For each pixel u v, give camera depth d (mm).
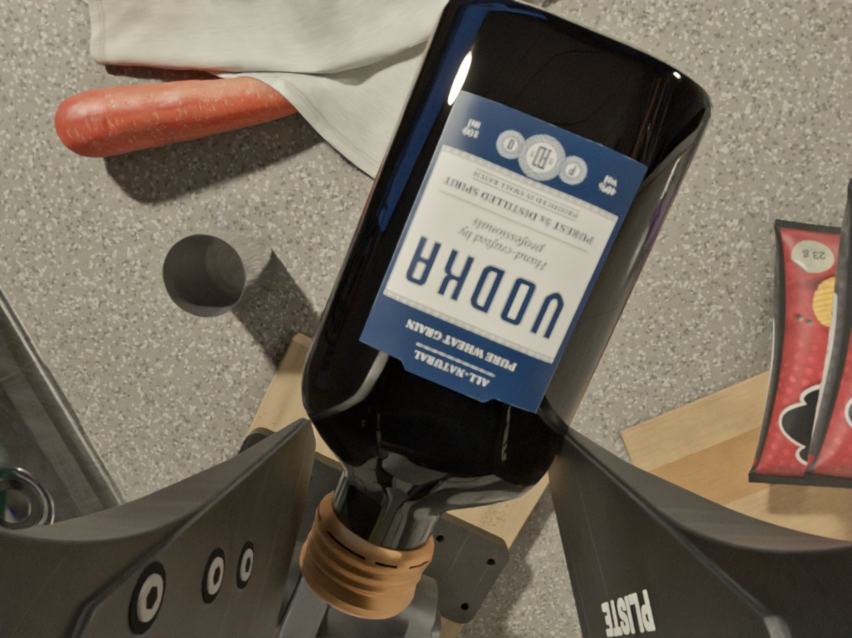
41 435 407
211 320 391
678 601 74
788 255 353
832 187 367
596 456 110
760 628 56
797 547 59
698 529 73
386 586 133
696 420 396
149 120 329
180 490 89
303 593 256
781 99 357
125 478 416
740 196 369
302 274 384
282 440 121
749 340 388
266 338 393
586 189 112
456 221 114
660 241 376
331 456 391
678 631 74
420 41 346
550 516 416
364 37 346
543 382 119
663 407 399
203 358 396
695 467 403
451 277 116
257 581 106
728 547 64
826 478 308
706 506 84
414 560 135
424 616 267
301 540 393
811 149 362
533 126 111
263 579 110
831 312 340
